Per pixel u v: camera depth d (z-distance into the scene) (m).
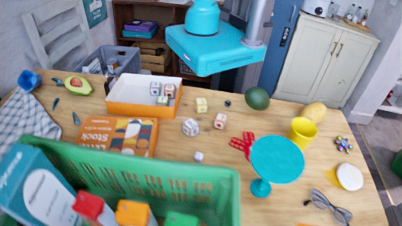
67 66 1.009
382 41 1.460
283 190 0.465
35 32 0.642
